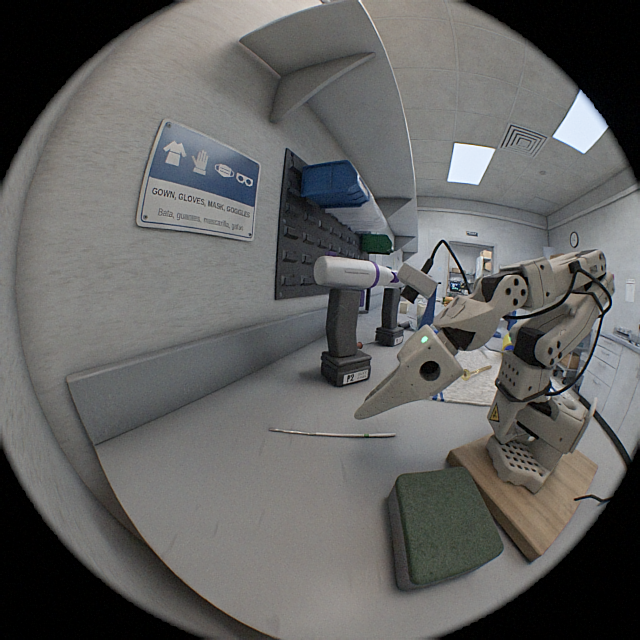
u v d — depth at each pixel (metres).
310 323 0.530
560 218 1.925
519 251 2.945
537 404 0.118
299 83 0.251
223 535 0.082
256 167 0.302
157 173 0.162
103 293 0.142
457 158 2.041
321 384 0.334
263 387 0.310
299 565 0.069
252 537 0.087
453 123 1.385
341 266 0.294
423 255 3.104
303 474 0.157
